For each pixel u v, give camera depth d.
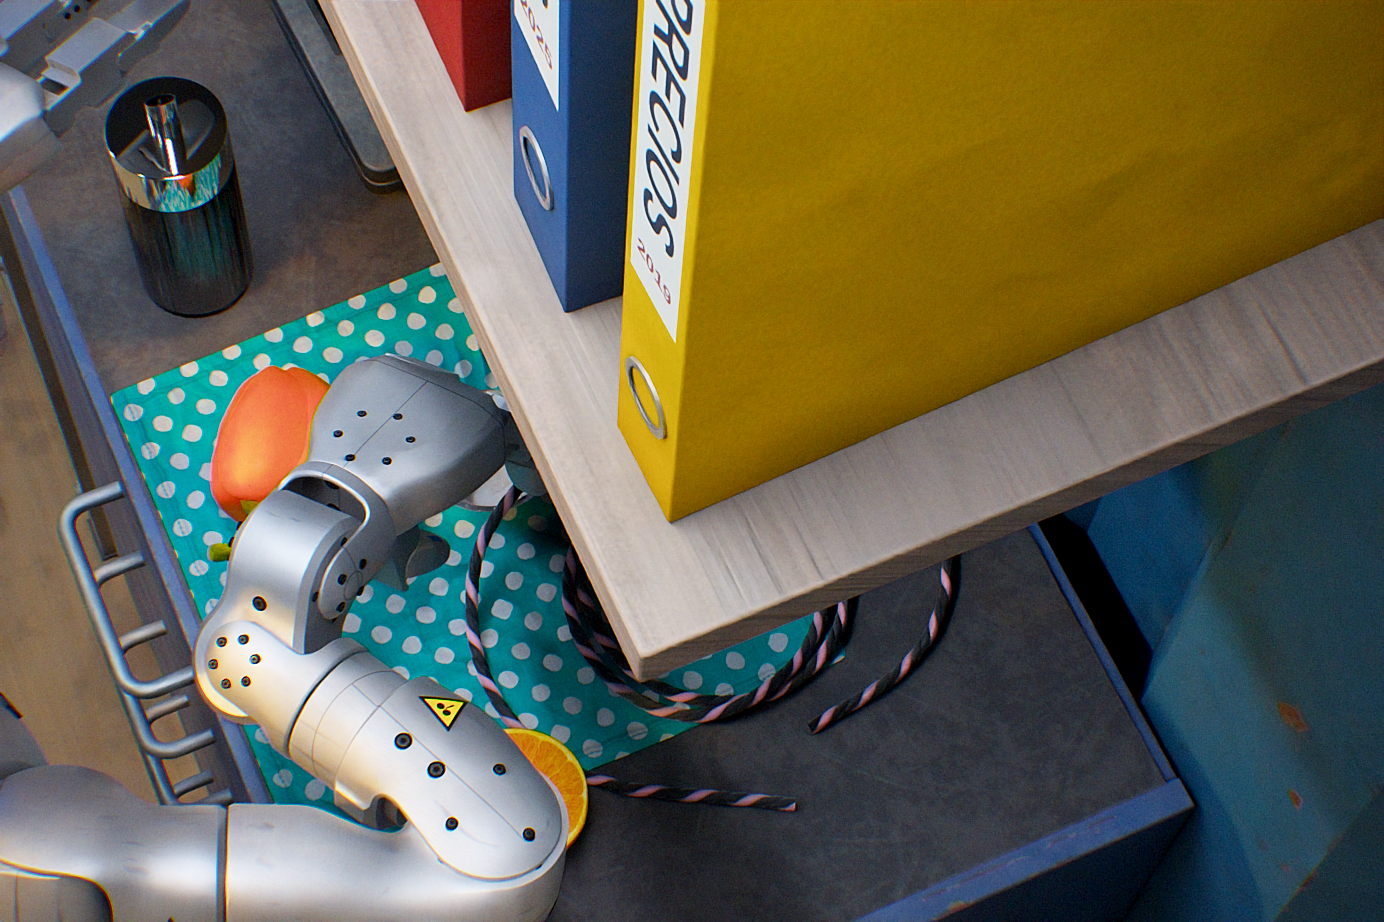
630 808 1.406
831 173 0.744
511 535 1.469
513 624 1.446
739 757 1.420
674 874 1.391
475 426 1.292
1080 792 1.421
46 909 1.142
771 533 0.902
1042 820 1.413
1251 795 1.356
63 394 2.159
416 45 0.979
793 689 1.434
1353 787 1.238
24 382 2.498
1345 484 1.136
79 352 1.509
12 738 1.195
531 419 0.916
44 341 2.082
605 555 0.895
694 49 0.673
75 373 1.575
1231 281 0.950
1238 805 1.377
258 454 1.401
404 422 1.288
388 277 1.535
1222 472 1.340
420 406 1.296
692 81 0.685
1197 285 0.938
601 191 0.872
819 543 0.901
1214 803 1.407
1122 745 1.433
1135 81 0.782
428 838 1.180
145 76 1.586
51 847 1.137
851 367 0.861
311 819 1.175
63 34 1.596
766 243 0.761
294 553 1.221
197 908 1.149
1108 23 0.744
